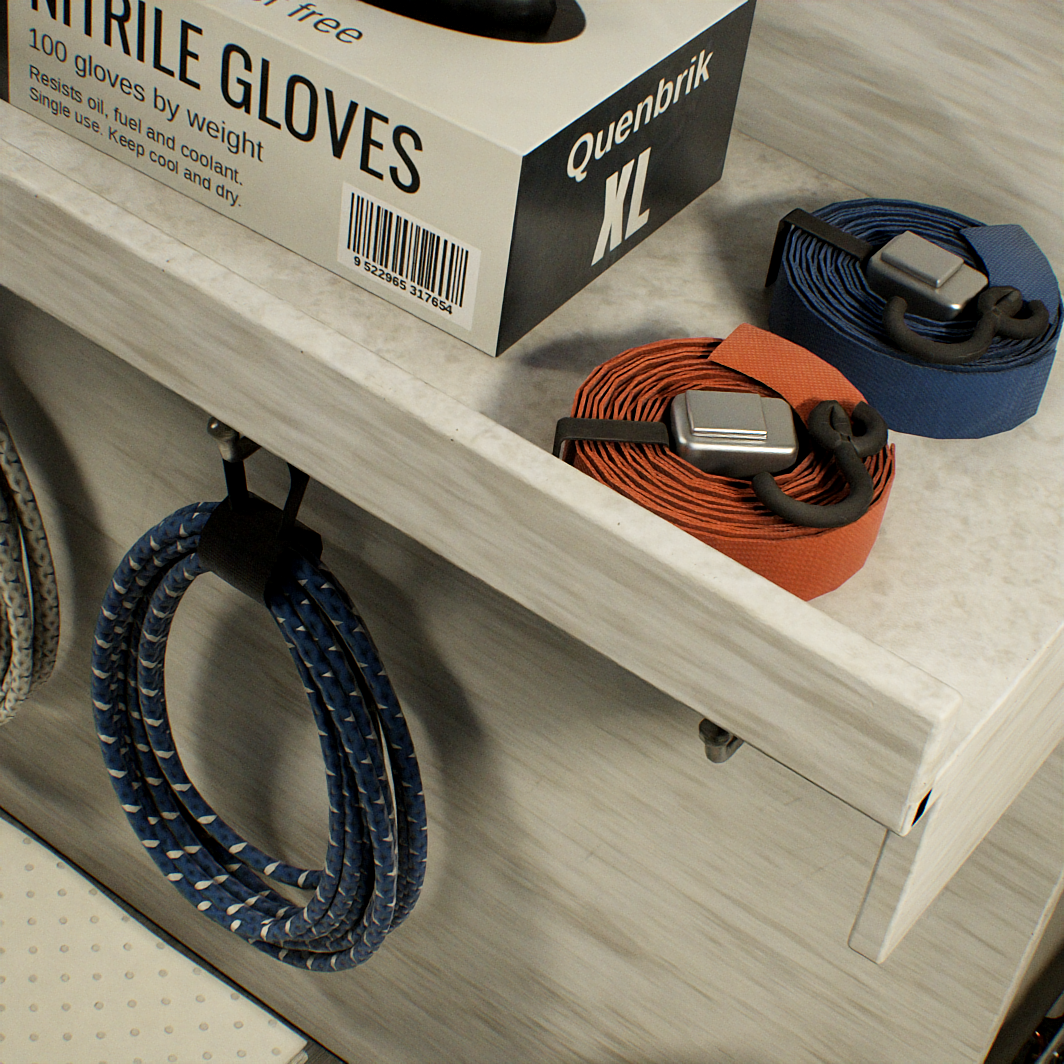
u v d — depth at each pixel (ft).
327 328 1.985
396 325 2.158
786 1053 3.272
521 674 3.195
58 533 3.755
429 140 2.038
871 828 2.919
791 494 1.928
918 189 2.376
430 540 1.994
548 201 2.069
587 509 1.857
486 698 3.271
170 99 2.207
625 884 3.297
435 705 3.354
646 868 3.247
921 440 2.126
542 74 2.083
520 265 2.083
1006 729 2.011
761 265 2.299
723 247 2.313
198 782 3.885
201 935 4.166
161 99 2.215
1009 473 2.107
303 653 3.188
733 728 1.879
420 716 3.391
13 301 3.496
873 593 1.967
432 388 1.943
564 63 2.102
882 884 2.019
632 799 3.186
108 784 4.087
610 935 3.384
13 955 3.984
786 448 1.947
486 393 2.100
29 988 3.938
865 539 1.954
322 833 3.725
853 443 1.938
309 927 3.585
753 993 3.246
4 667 3.819
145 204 2.254
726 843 3.111
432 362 2.124
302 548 3.196
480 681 3.259
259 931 3.675
